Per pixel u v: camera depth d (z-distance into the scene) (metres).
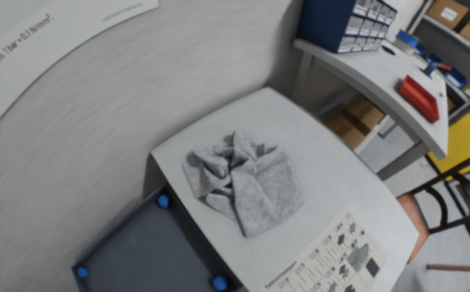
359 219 0.342
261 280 0.309
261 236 0.339
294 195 0.357
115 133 0.314
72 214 0.361
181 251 0.403
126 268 0.386
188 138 0.431
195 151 0.381
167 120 0.400
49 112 0.155
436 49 0.559
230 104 0.475
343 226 0.338
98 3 0.084
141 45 0.194
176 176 0.392
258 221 0.344
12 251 0.206
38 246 0.294
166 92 0.327
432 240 0.926
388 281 0.283
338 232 0.334
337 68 0.336
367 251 0.314
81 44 0.119
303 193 0.368
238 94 0.488
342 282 0.296
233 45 0.312
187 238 0.414
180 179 0.389
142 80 0.261
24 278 0.280
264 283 0.306
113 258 0.394
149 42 0.199
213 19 0.223
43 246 0.313
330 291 0.292
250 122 0.444
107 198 0.445
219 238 0.340
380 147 1.275
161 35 0.200
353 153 0.406
